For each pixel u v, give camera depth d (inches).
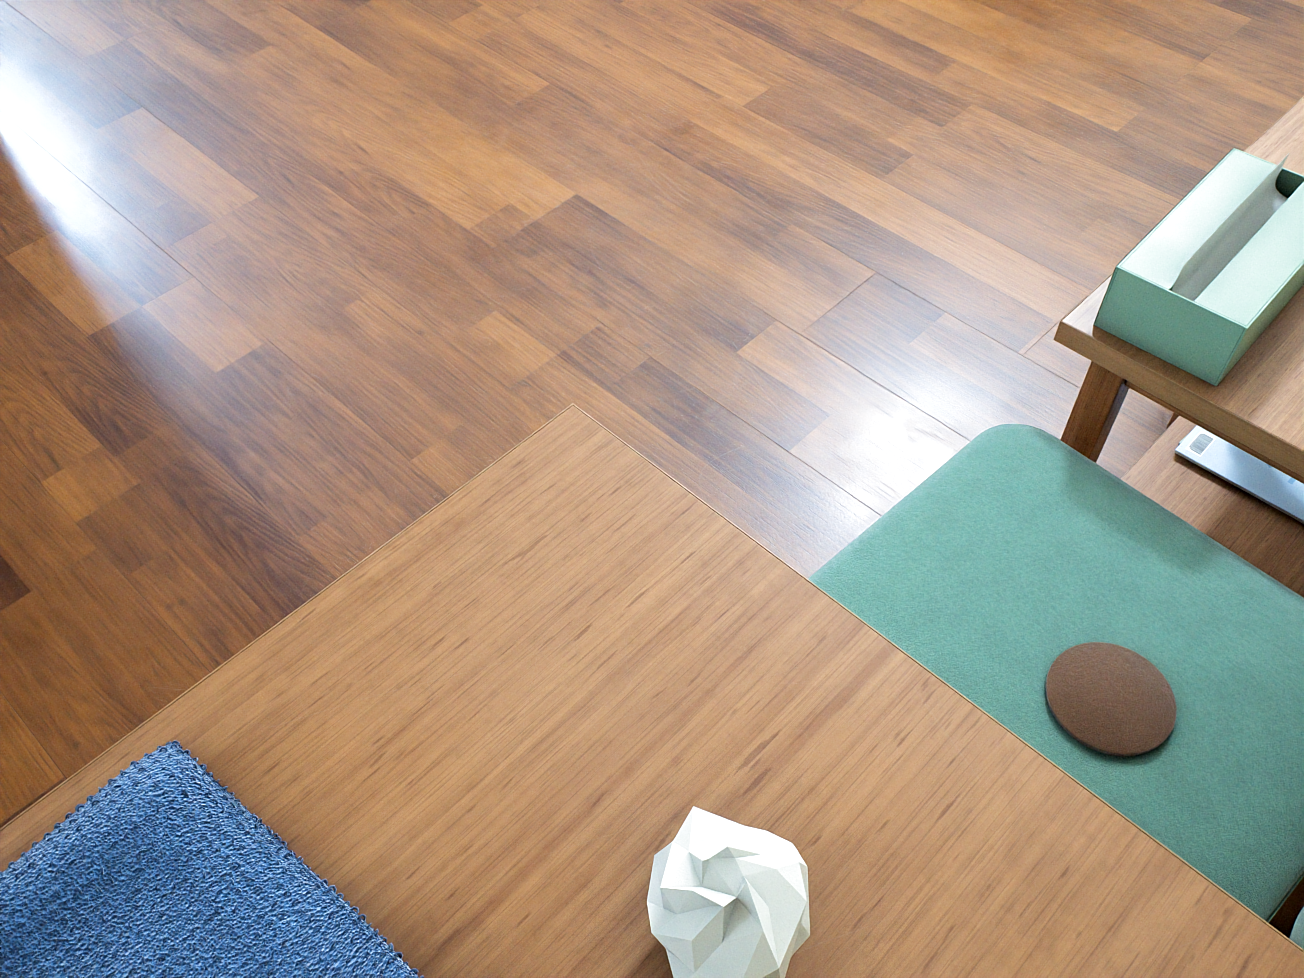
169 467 65.16
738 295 72.48
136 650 57.92
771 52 88.89
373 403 67.72
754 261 74.38
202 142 83.78
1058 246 74.36
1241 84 84.32
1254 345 40.49
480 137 83.34
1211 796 33.16
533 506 18.34
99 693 56.51
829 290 72.51
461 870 14.80
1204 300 38.03
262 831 14.86
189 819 14.77
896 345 69.40
